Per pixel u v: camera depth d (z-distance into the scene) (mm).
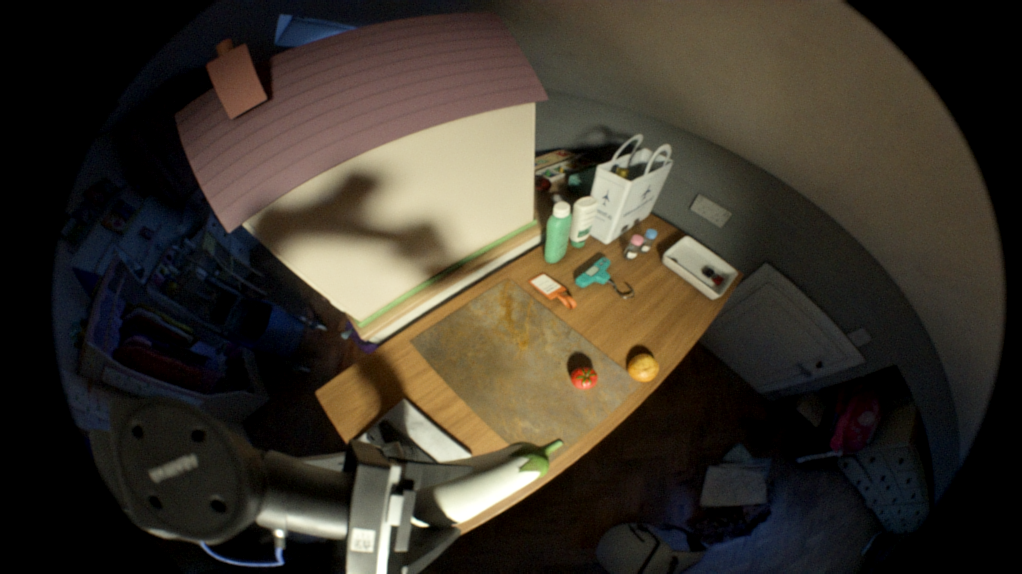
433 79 299
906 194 132
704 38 187
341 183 330
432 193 472
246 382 1082
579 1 203
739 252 867
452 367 603
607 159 1026
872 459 492
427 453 481
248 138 190
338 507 88
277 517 60
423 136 359
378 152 331
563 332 652
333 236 390
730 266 726
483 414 546
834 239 509
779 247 711
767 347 992
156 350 473
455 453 484
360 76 238
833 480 741
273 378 1228
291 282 1626
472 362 611
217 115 135
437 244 594
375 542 83
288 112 208
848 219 399
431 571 693
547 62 574
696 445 1077
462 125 385
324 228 366
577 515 917
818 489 744
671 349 626
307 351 1343
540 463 220
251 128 185
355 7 241
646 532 715
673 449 1078
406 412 529
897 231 223
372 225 434
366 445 150
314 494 86
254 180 224
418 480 119
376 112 282
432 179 445
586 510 931
